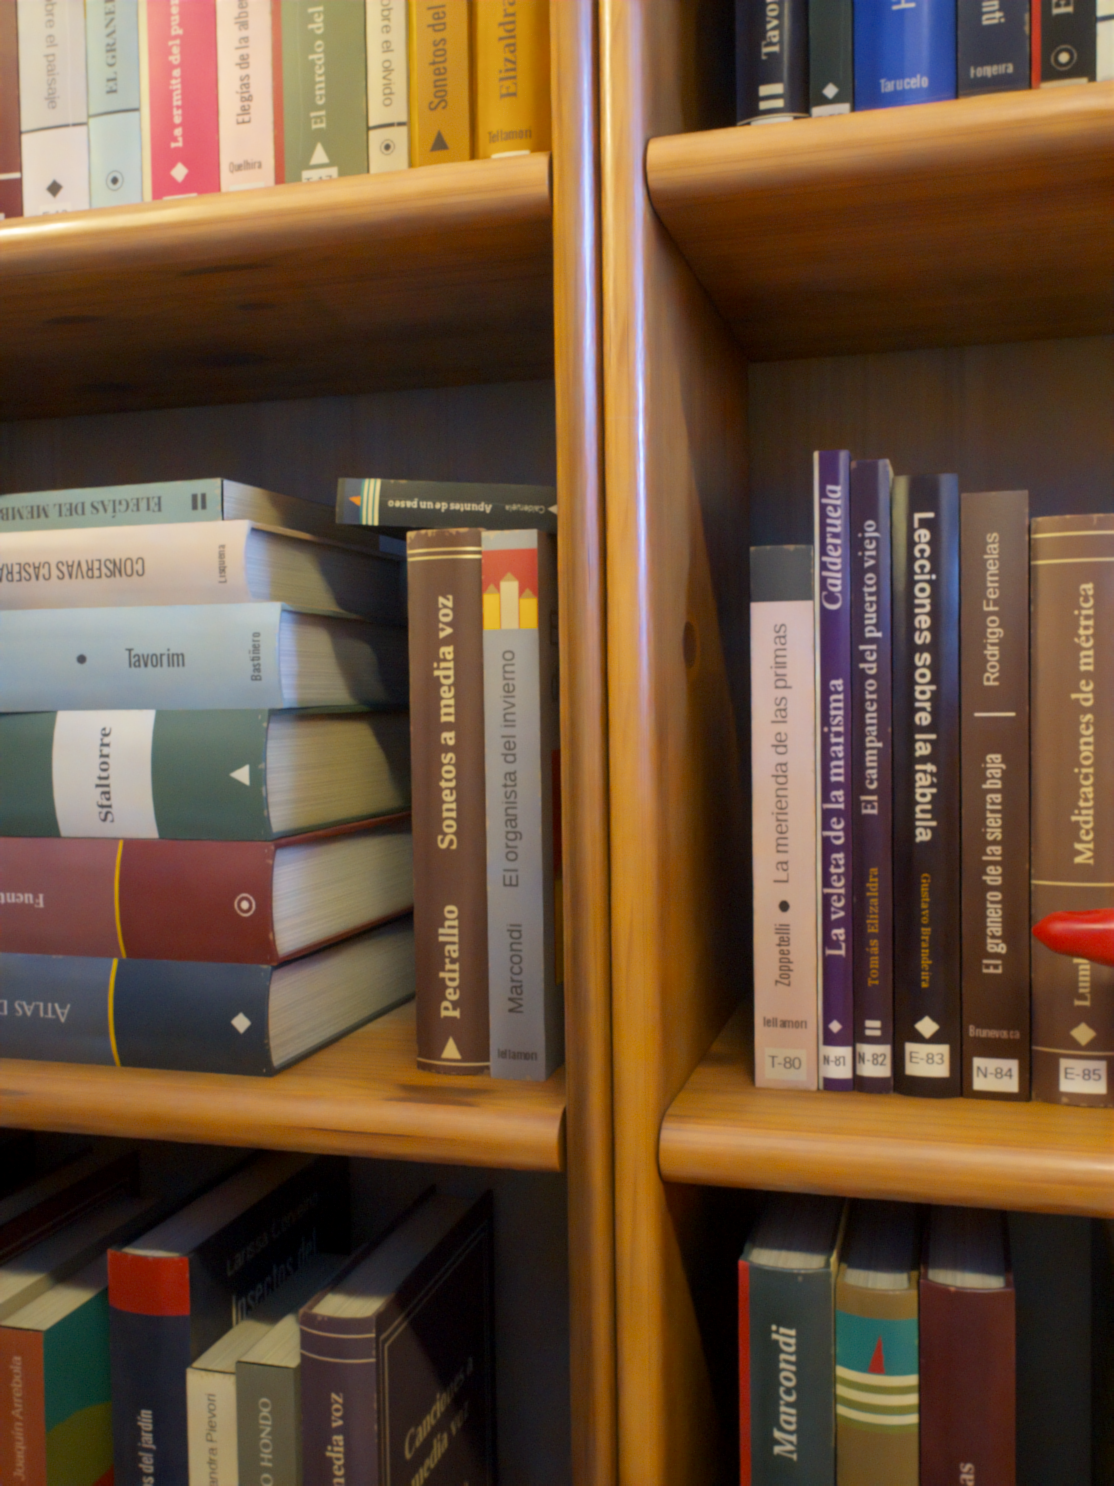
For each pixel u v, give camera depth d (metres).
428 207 0.489
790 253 0.526
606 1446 0.488
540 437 0.750
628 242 0.467
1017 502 0.487
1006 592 0.489
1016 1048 0.494
